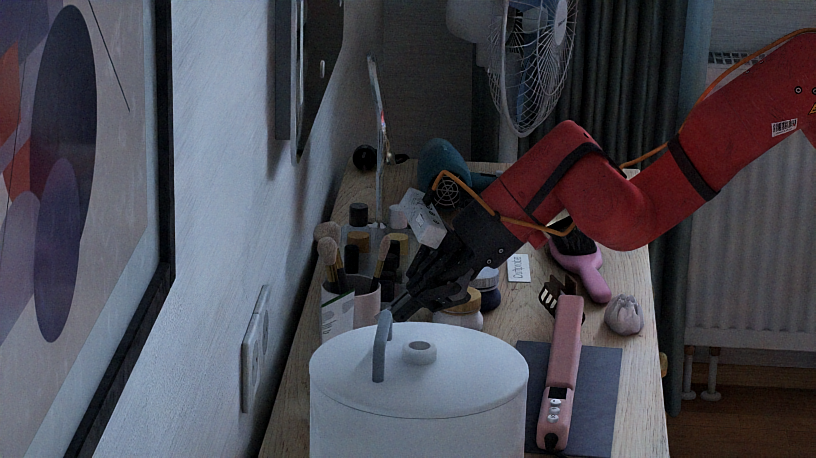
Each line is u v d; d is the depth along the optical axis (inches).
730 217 159.63
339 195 121.00
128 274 59.55
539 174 90.22
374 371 64.97
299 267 109.56
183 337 73.23
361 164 125.94
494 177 119.02
